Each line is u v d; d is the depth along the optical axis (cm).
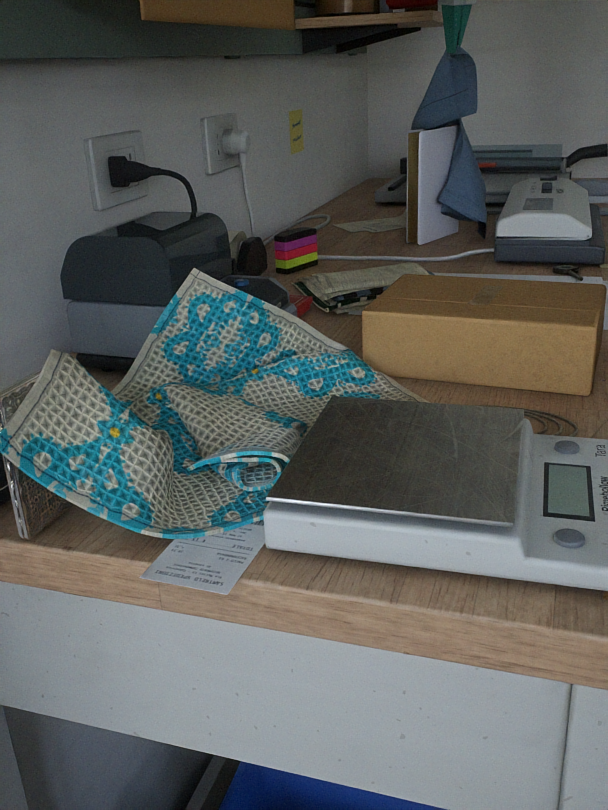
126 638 56.7
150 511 51.6
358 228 143.4
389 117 199.4
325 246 131.6
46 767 90.2
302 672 52.7
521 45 184.2
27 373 81.1
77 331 79.3
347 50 161.2
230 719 56.6
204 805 120.8
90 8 81.4
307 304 96.8
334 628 46.5
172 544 51.0
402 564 47.0
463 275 109.8
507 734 49.4
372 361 76.3
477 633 43.6
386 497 47.5
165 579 47.5
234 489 56.6
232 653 54.0
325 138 169.1
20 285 78.9
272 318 74.0
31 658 60.8
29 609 58.7
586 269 110.5
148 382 74.6
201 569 48.3
